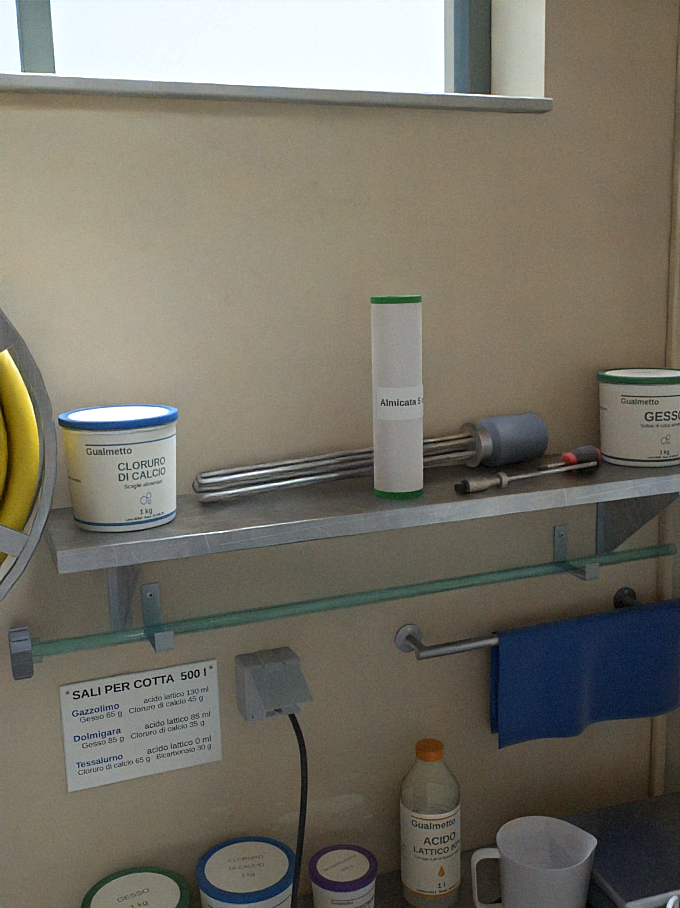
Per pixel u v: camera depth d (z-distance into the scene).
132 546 1.044
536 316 1.422
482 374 1.404
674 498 1.364
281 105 1.230
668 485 1.307
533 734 1.459
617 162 1.430
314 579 1.357
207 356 1.248
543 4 1.348
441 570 1.433
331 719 1.404
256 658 1.316
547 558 1.501
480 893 1.420
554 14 1.352
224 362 1.257
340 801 1.433
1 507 1.053
